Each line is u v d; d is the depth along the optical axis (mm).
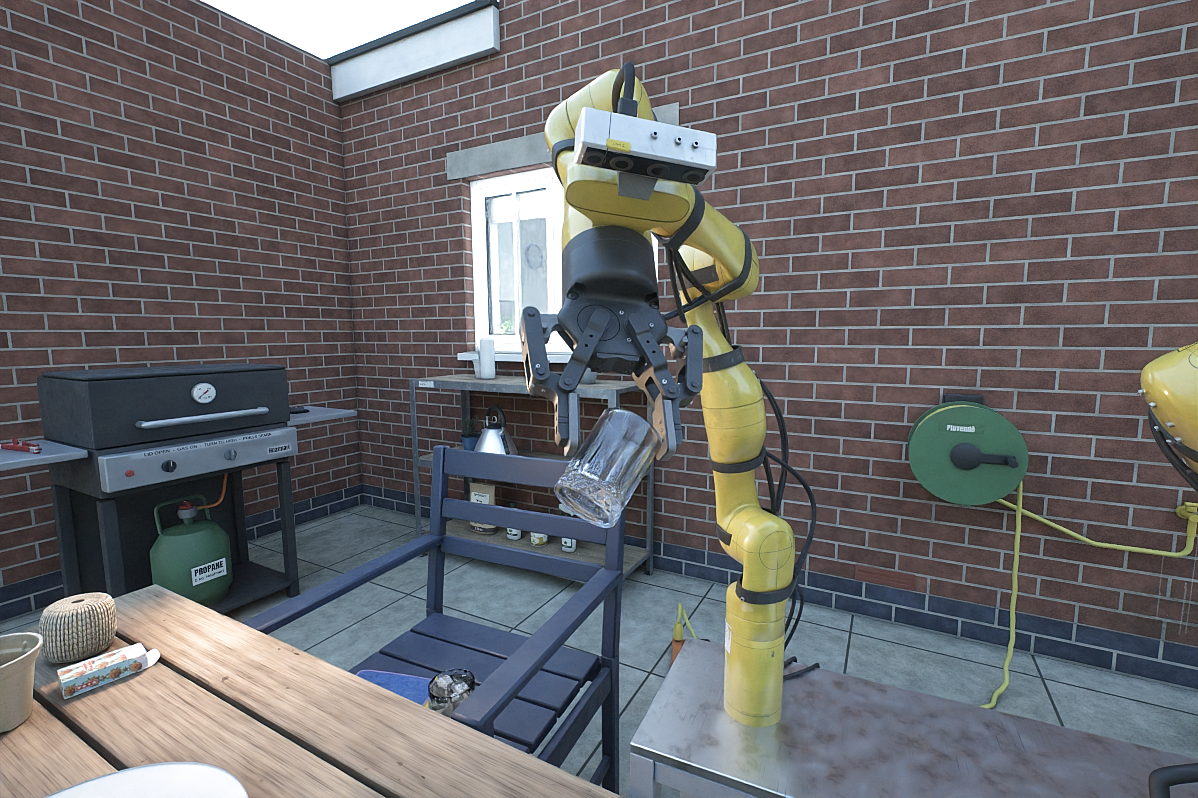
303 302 3231
